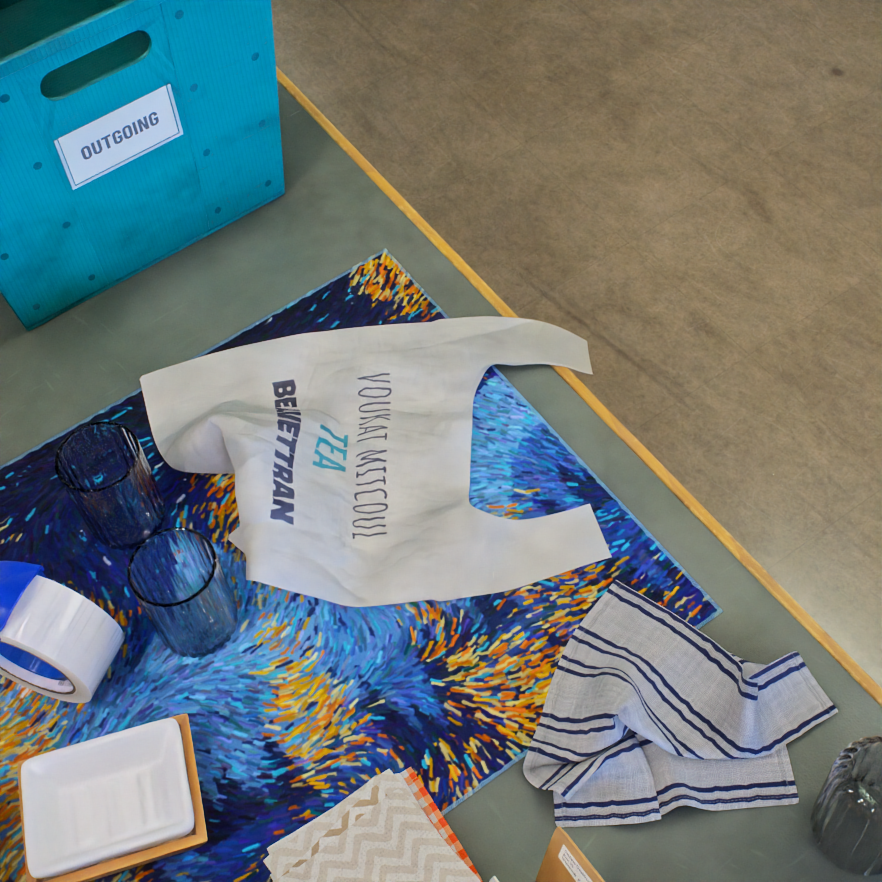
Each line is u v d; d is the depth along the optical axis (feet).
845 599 6.381
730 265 7.539
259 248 4.290
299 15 8.923
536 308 7.461
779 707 3.329
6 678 3.520
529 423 3.854
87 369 4.065
